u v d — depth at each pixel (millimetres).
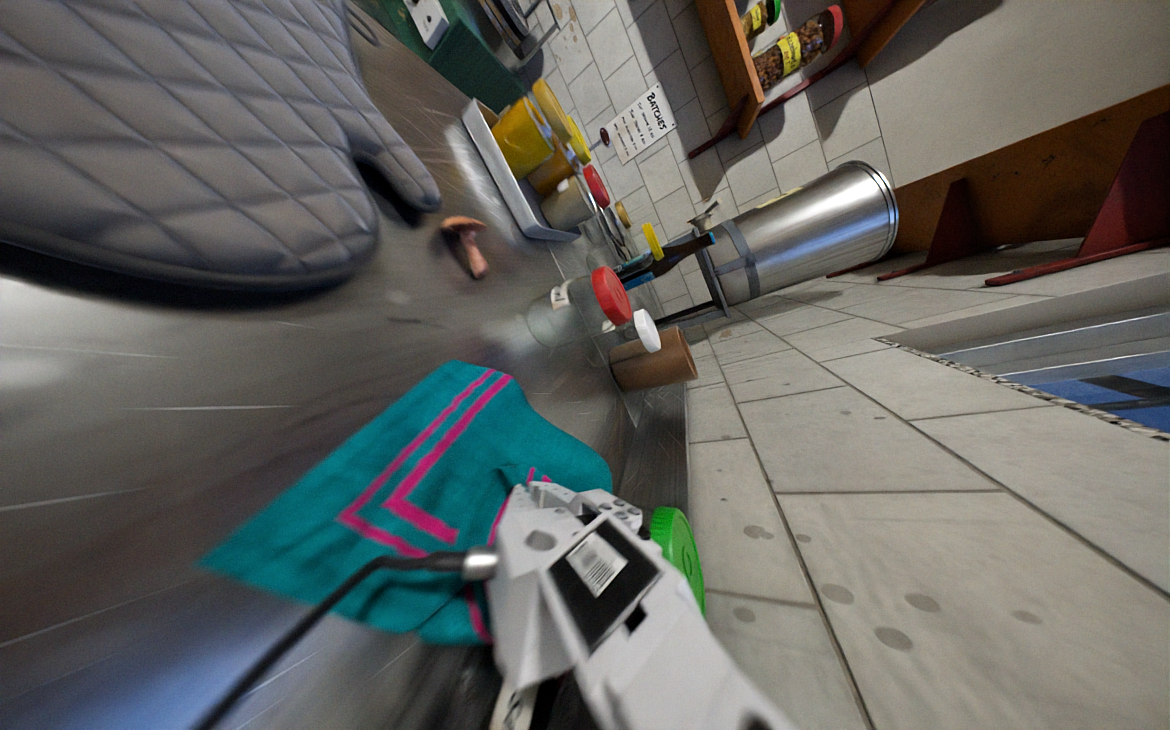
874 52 765
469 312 220
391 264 175
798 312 739
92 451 76
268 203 109
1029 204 513
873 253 621
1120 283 342
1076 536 157
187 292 100
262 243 104
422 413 154
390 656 112
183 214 88
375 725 102
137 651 72
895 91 825
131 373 85
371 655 107
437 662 124
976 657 132
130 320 88
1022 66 729
